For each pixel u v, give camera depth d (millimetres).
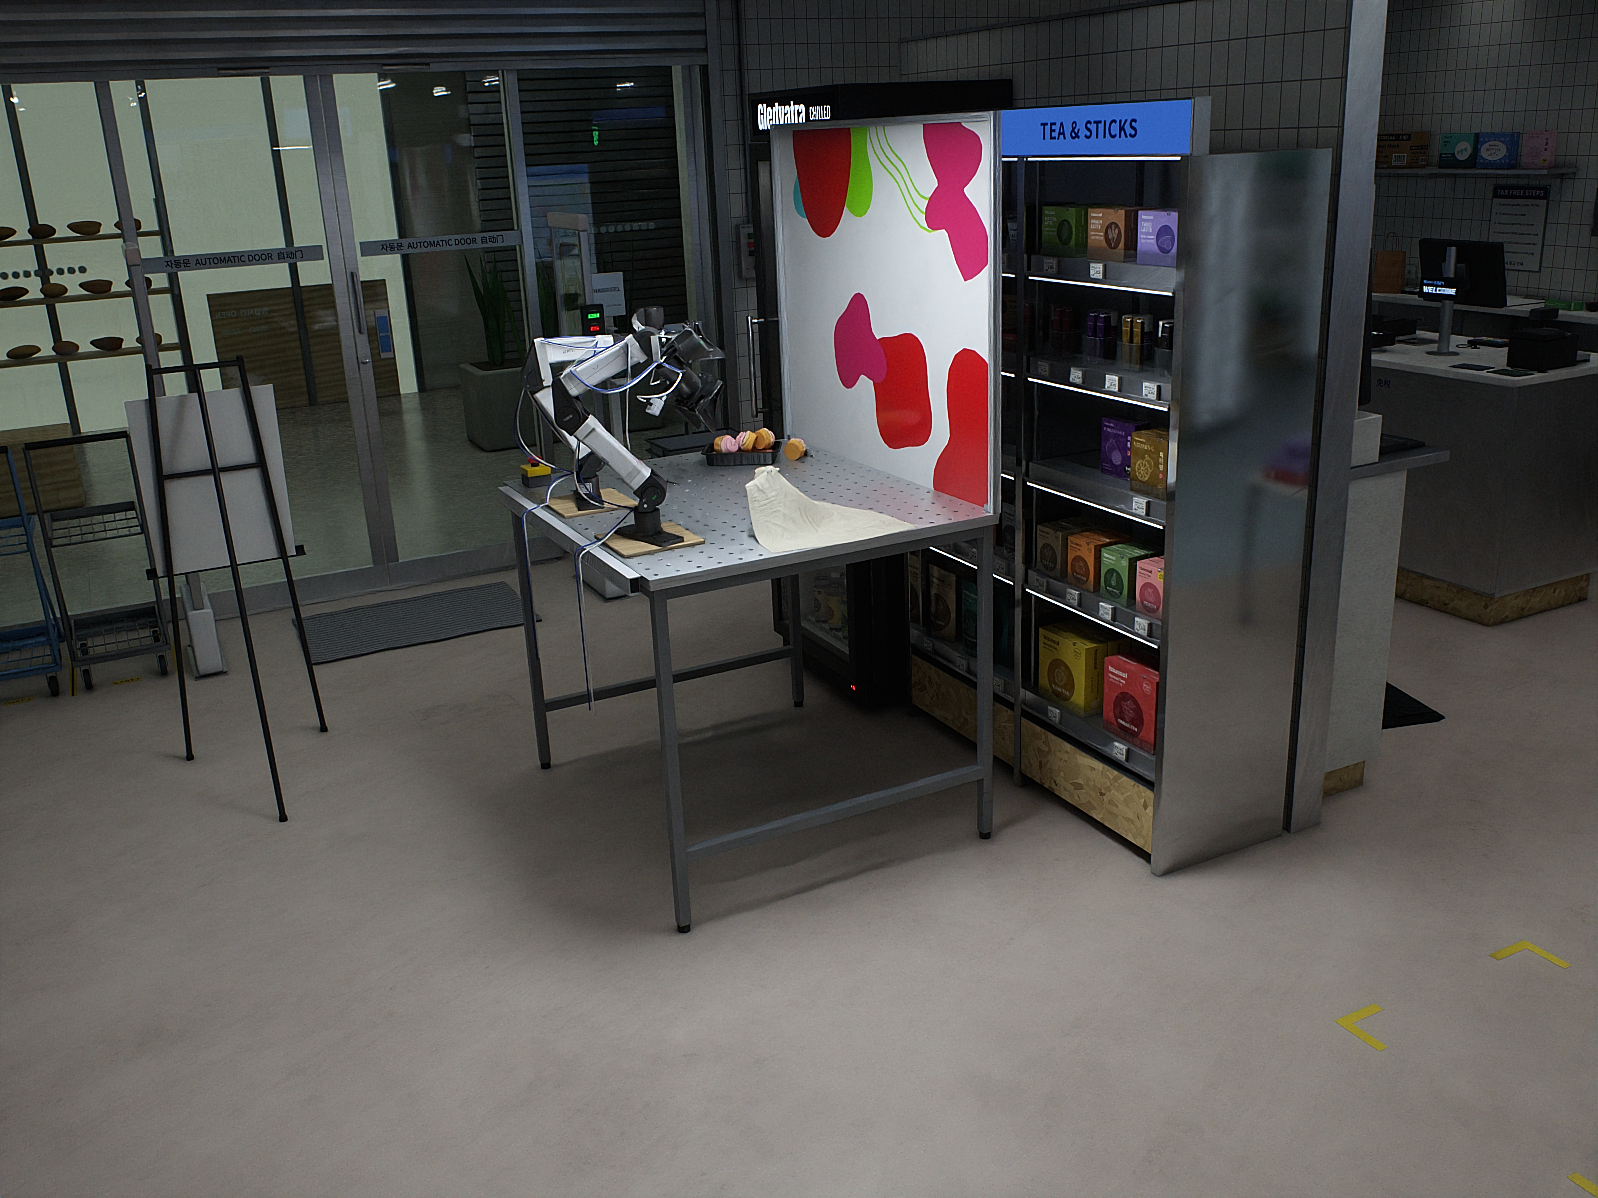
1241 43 3351
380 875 3690
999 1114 2692
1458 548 5087
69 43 4909
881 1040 2929
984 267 3315
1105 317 3415
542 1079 2854
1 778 4379
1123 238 3238
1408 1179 2475
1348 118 3121
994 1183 2516
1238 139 3416
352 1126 2738
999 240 3243
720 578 3147
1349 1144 2567
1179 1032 2908
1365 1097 2688
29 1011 3156
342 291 5691
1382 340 5350
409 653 5313
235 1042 3015
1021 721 3950
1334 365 3305
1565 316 6286
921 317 3601
